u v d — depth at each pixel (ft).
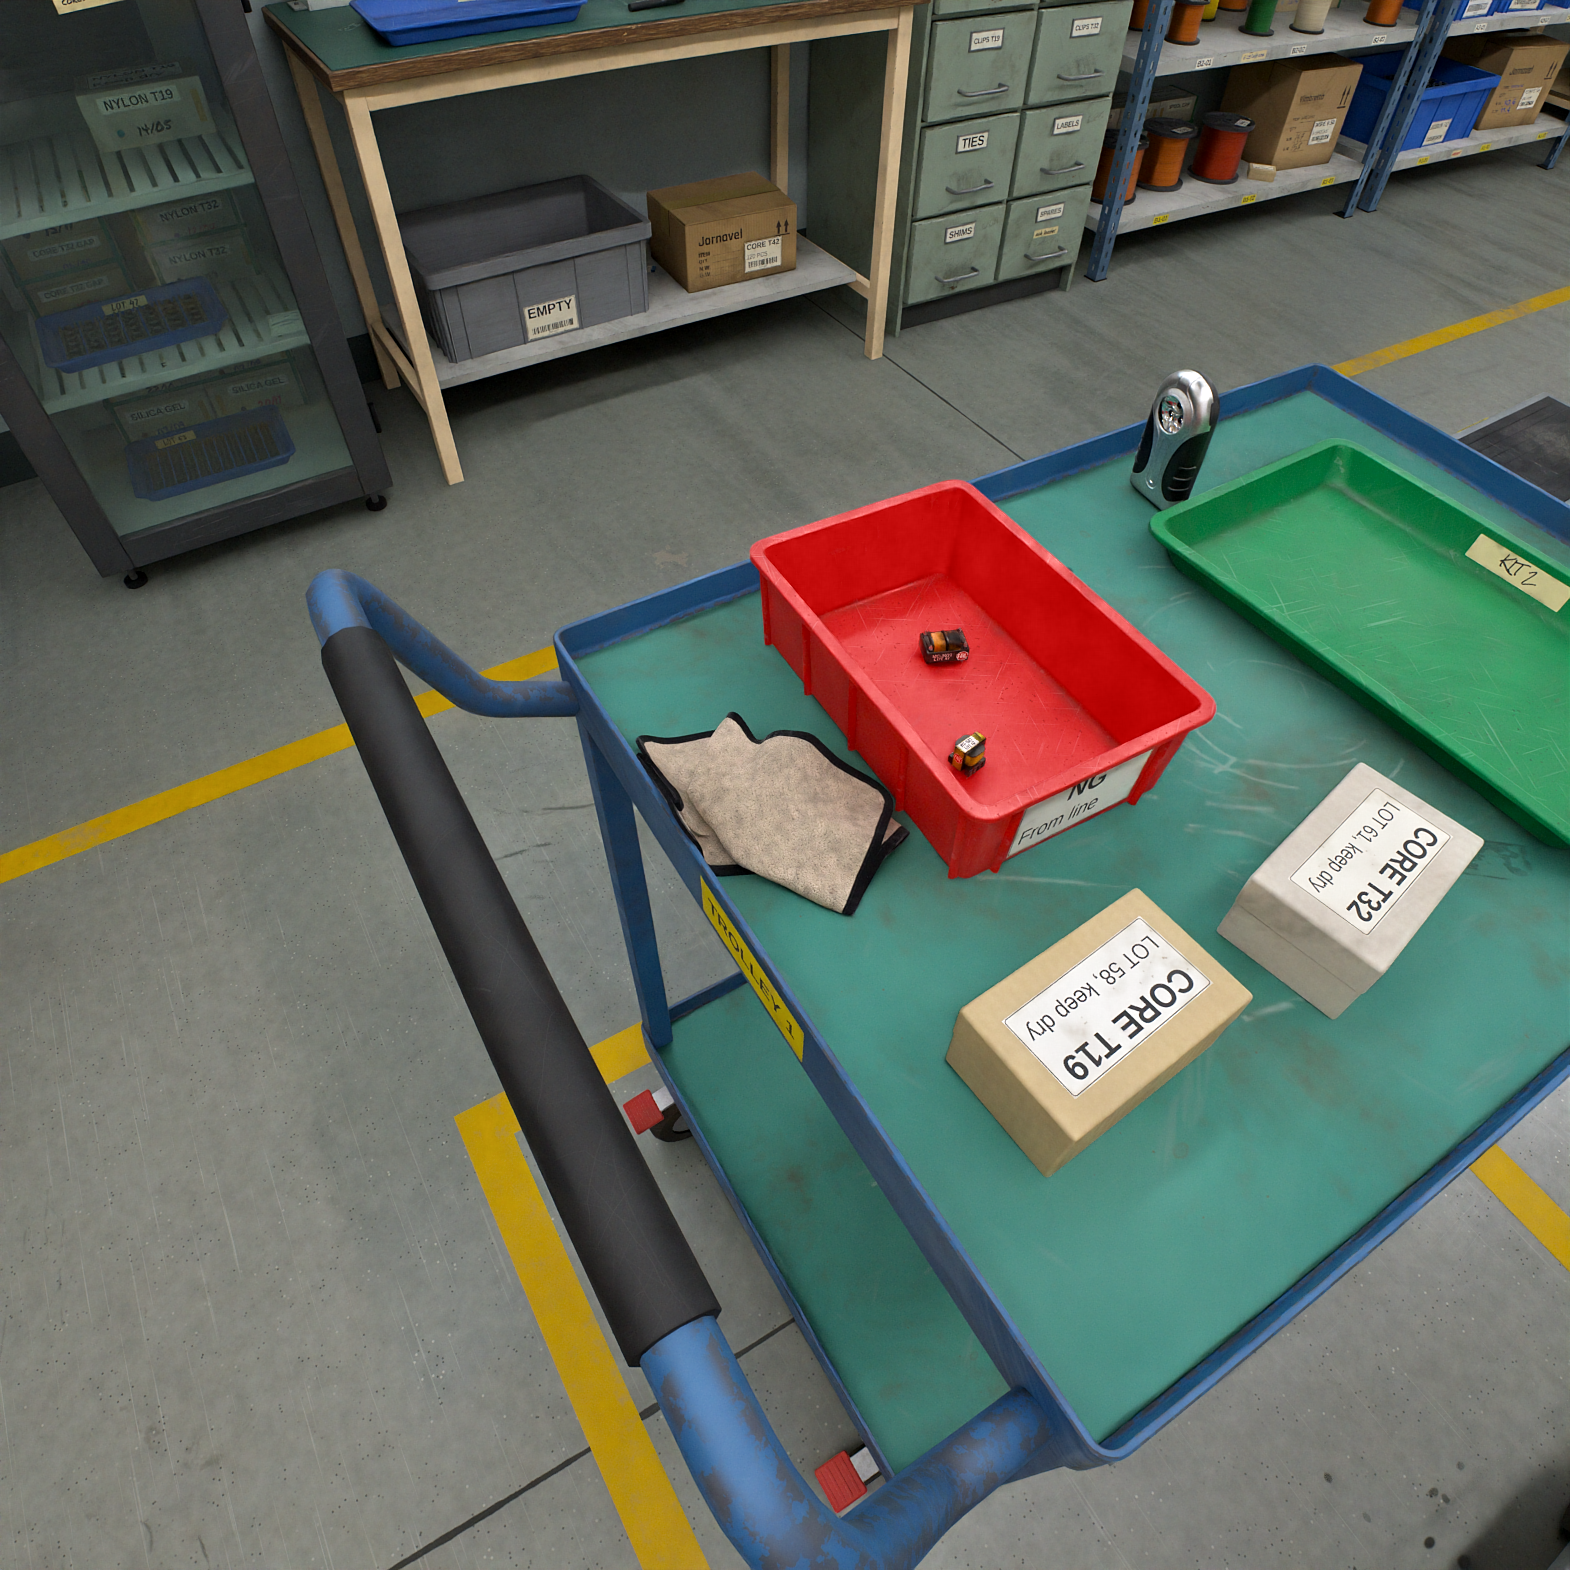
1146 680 1.922
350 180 6.890
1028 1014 1.480
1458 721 2.121
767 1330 3.647
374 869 4.937
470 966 1.136
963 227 7.966
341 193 6.739
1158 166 9.340
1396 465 2.773
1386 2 8.917
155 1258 3.756
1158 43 7.775
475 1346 3.595
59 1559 3.128
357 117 5.197
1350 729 2.110
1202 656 2.248
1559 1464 3.347
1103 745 2.063
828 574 2.228
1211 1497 3.309
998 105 7.349
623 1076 4.273
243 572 6.406
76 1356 3.526
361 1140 4.074
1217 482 2.694
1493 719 2.127
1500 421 4.841
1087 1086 1.409
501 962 1.130
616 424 7.559
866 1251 3.242
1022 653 2.235
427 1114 4.151
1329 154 10.097
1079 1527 3.258
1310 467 2.623
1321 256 9.850
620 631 2.247
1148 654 1.894
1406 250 10.037
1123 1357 1.348
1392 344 8.658
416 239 7.158
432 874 1.212
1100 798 1.876
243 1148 4.041
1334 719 2.129
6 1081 4.194
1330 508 2.617
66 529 6.705
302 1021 4.409
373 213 5.610
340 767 5.356
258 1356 3.551
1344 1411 3.472
